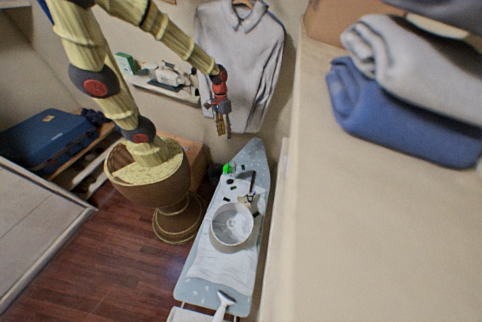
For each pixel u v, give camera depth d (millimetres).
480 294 109
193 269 757
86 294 1217
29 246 1133
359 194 142
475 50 199
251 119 1127
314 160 157
